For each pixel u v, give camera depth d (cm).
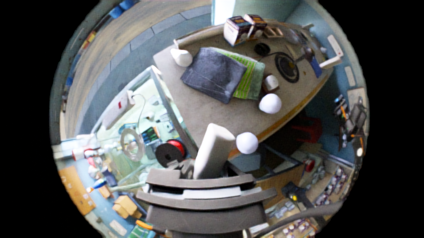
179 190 6.4
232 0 30.9
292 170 45.0
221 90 30.2
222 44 33.0
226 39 31.8
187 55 27.8
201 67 29.3
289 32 31.4
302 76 32.6
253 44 32.8
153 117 53.6
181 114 33.4
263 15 46.8
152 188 6.5
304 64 32.4
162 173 6.9
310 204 16.9
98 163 31.4
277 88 30.0
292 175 45.0
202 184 6.1
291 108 32.9
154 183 5.9
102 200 58.3
